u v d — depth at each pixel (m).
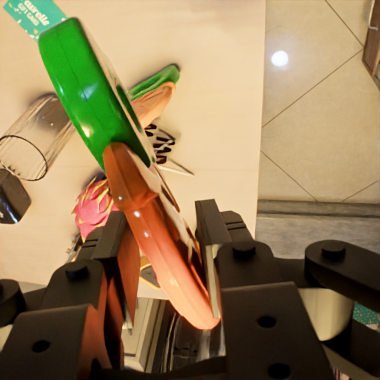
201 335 1.275
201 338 1.269
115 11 0.333
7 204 0.508
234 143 0.432
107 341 0.075
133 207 0.089
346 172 1.536
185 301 0.094
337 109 1.324
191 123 0.420
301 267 0.075
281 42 1.173
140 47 0.359
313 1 1.055
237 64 0.359
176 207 0.137
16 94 0.421
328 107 1.325
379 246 1.648
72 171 0.507
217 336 1.270
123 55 0.368
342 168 1.524
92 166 0.494
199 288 0.097
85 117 0.090
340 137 1.412
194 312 0.097
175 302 0.095
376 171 1.505
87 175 0.508
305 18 1.099
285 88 1.298
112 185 0.088
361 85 1.235
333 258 0.068
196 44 0.349
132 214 0.091
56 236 0.635
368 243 1.643
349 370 0.065
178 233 0.097
